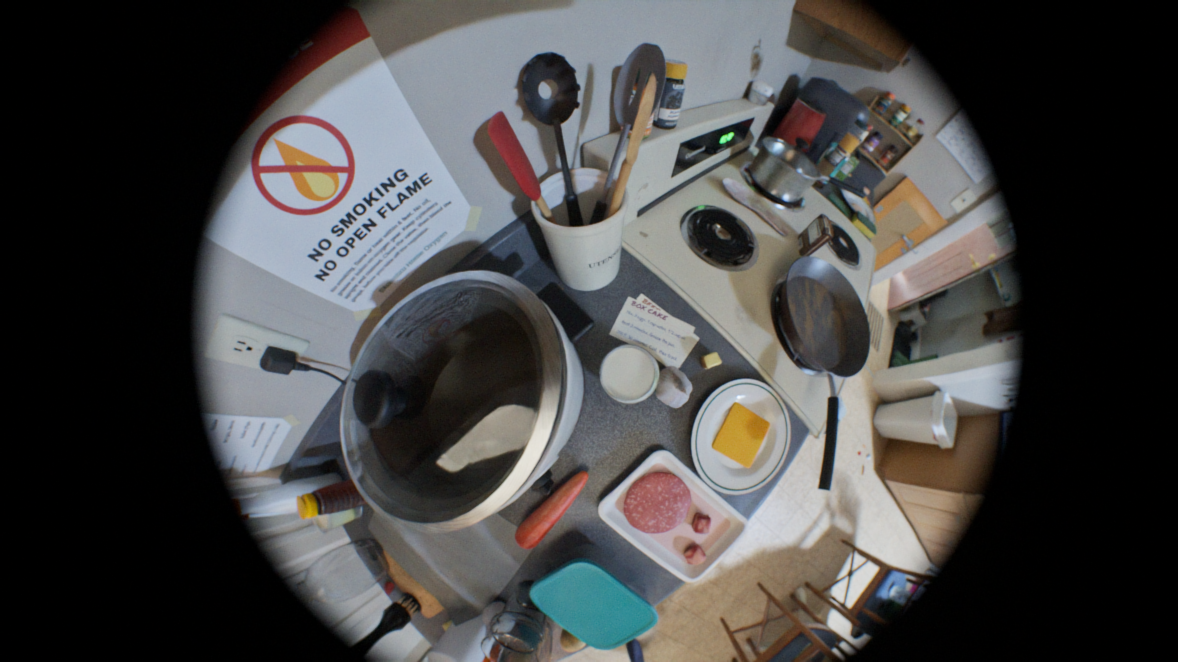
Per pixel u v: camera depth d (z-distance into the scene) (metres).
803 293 0.374
